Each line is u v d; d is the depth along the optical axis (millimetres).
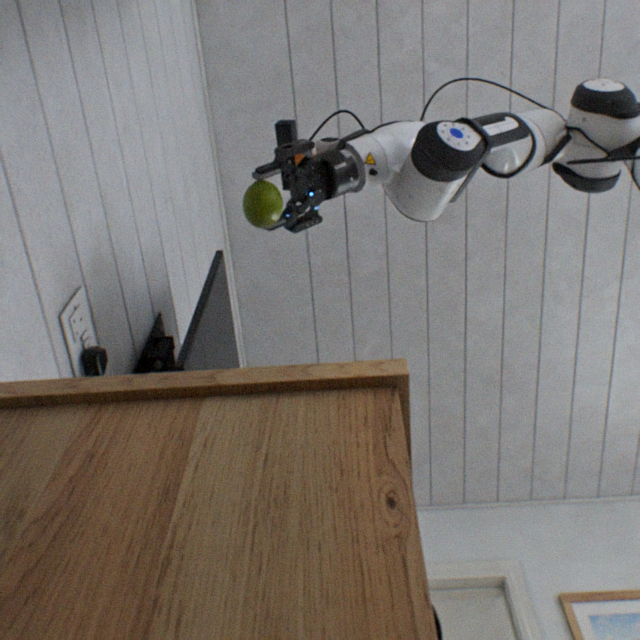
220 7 1952
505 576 2365
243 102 2059
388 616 385
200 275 1825
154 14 1533
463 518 2621
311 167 963
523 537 2519
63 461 525
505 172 1132
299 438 530
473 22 1963
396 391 575
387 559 421
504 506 2661
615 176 1182
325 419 548
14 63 847
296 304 2330
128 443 539
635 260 2255
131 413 574
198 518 462
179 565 428
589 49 1990
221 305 1406
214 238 2052
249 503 471
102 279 1099
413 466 2603
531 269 2271
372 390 579
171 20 1697
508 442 2555
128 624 393
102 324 1085
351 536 439
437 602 2843
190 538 447
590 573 2359
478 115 2069
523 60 2004
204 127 2015
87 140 1075
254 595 404
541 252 2247
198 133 1924
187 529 454
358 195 2173
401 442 517
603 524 2546
